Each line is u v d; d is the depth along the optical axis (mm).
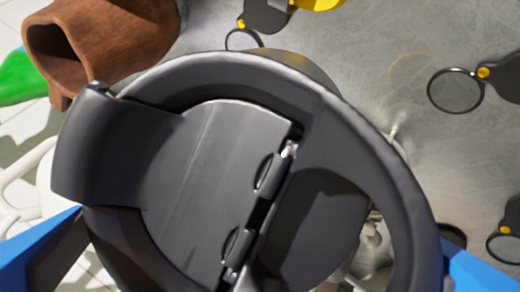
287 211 118
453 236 595
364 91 542
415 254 87
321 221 117
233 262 110
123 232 112
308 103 94
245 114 106
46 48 541
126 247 112
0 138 713
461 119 503
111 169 108
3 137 716
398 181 87
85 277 648
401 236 91
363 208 115
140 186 114
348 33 509
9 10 857
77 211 113
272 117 104
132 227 114
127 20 509
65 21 457
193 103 118
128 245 112
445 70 475
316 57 547
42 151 626
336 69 544
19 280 84
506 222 544
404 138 554
